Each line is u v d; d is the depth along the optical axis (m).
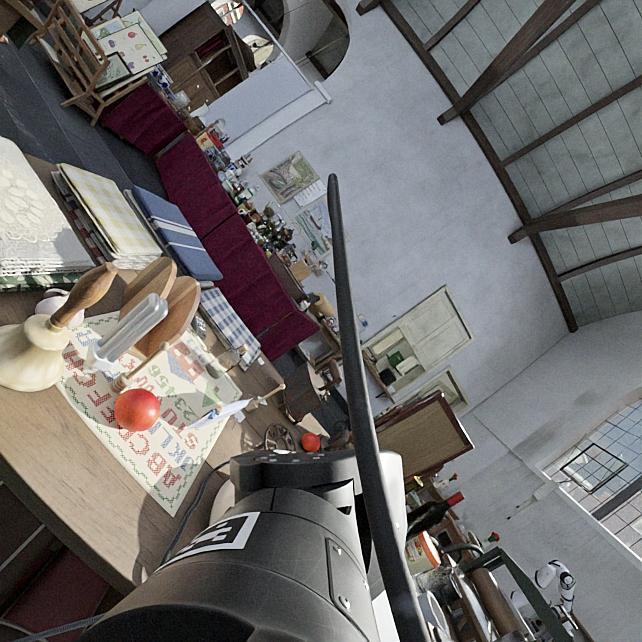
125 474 0.251
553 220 3.794
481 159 4.351
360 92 4.137
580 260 4.349
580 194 3.872
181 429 0.374
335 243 0.076
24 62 1.679
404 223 4.520
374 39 3.973
